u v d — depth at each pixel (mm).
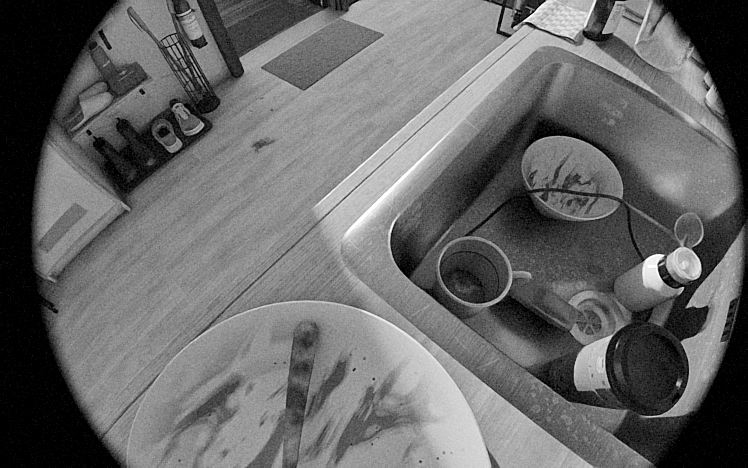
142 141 1580
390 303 254
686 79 394
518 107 407
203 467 195
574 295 421
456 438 192
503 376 224
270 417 212
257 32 2152
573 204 477
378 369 218
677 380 226
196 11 1444
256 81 1866
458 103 365
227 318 253
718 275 335
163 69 1561
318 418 211
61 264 1277
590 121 441
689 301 369
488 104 360
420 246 413
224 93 1828
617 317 402
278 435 206
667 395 222
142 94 1546
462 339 238
